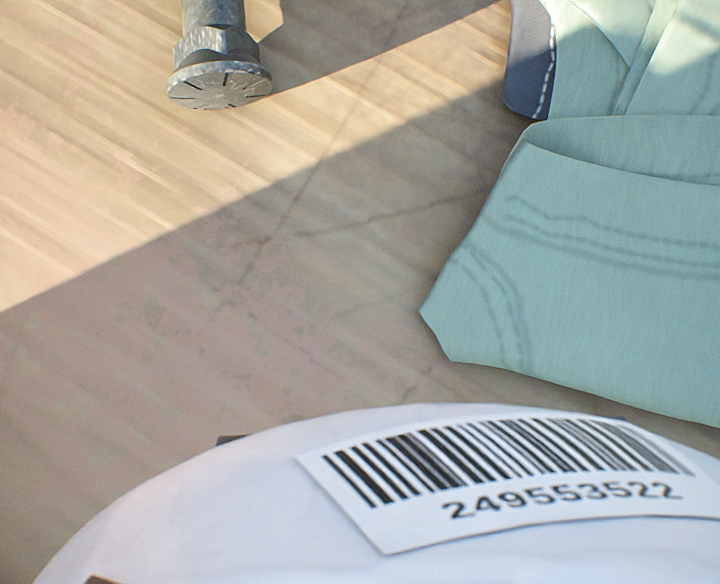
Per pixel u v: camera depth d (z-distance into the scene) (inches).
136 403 11.21
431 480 3.09
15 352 11.26
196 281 11.43
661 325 10.87
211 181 11.61
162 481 3.63
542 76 11.56
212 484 3.38
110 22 11.87
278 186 11.62
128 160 11.62
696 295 10.87
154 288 11.41
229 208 11.57
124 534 3.33
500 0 12.02
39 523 10.99
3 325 11.30
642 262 10.90
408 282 11.49
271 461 3.40
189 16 11.14
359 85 11.82
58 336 11.30
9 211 11.50
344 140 11.72
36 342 11.28
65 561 3.47
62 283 11.39
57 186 11.56
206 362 11.30
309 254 11.51
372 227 11.57
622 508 2.99
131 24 11.87
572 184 11.04
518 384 11.34
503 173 11.05
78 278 11.40
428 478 3.10
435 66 11.88
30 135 11.64
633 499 3.05
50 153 11.61
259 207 11.58
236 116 11.73
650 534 2.90
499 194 11.08
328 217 11.58
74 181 11.57
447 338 11.19
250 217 11.56
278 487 3.21
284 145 11.69
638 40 11.23
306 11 11.94
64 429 11.15
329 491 3.09
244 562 2.86
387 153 11.71
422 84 11.84
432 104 11.81
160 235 11.50
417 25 11.95
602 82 11.26
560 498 3.00
